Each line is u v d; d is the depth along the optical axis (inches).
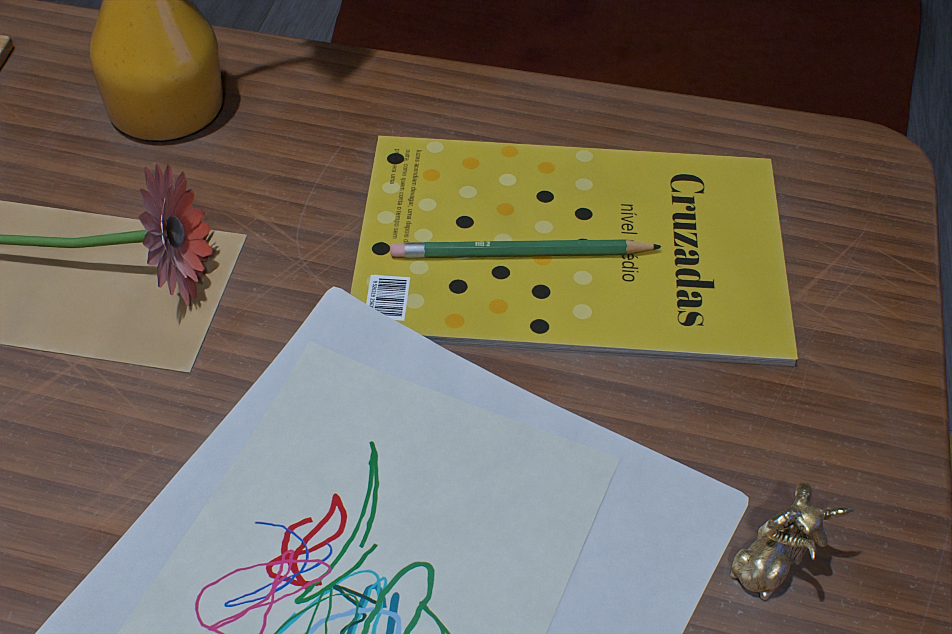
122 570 19.31
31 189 24.91
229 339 22.46
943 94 74.53
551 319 22.62
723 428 21.38
